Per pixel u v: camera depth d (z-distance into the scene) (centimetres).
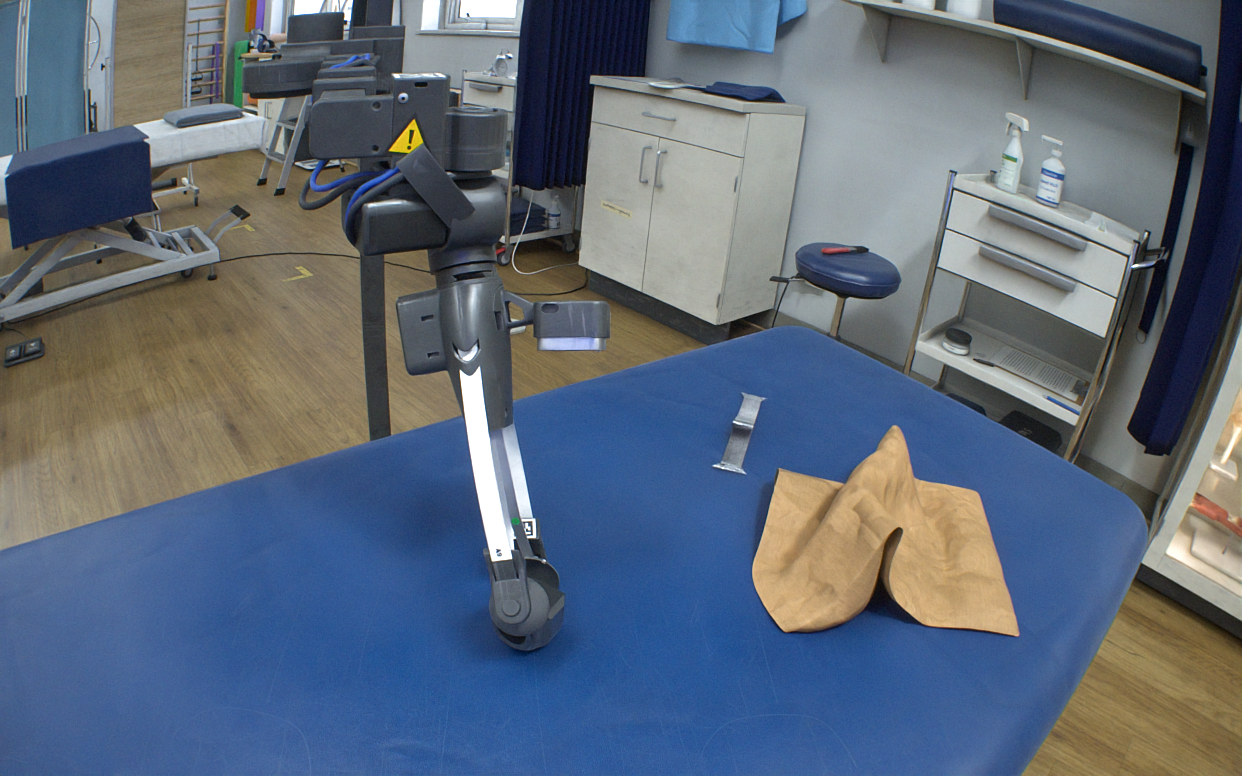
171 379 208.2
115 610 45.0
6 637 38.5
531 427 76.9
